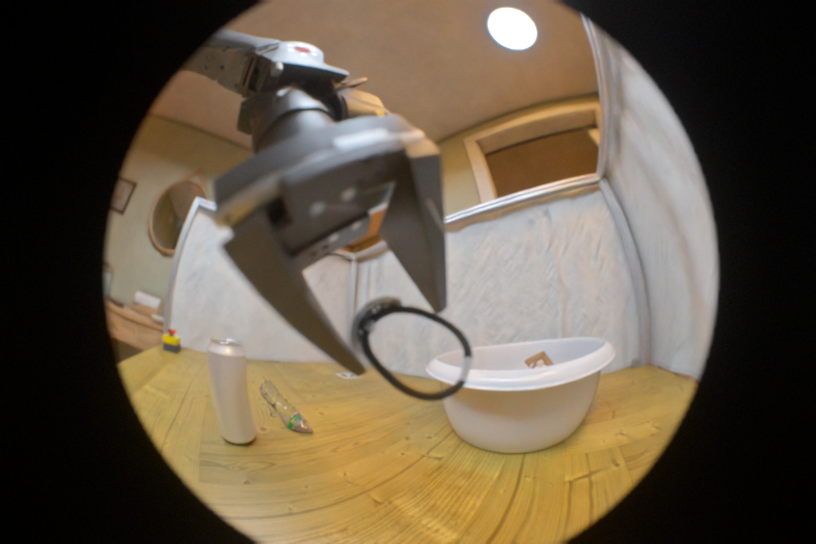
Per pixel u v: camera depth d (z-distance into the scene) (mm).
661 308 158
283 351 737
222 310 534
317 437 207
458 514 69
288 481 86
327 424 261
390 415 341
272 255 51
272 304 56
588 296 402
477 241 705
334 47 431
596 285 393
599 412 152
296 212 60
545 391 153
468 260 717
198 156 565
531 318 518
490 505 72
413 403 419
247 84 60
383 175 77
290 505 51
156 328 245
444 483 124
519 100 732
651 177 126
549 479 77
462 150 1038
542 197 544
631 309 287
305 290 64
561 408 139
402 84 742
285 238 72
